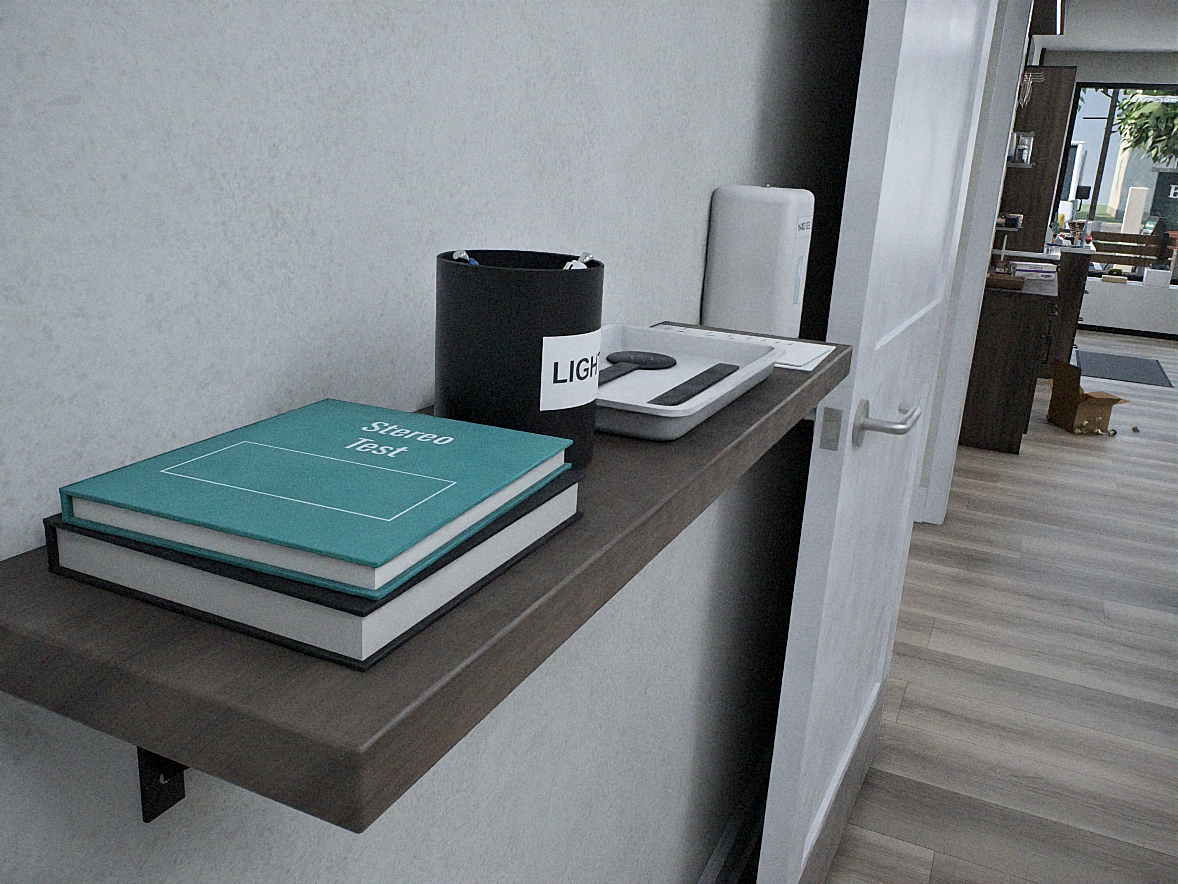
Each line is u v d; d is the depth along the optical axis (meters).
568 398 0.511
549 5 0.706
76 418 0.407
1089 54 8.764
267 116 0.475
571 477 0.455
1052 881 1.929
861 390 1.297
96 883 0.459
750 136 1.216
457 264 0.492
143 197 0.418
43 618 0.342
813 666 1.360
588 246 0.837
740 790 1.892
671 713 1.337
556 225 0.775
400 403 0.620
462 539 0.372
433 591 0.357
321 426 0.462
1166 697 2.651
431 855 0.764
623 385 0.726
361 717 0.295
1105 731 2.469
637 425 0.593
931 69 1.410
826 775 1.731
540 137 0.727
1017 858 1.989
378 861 0.691
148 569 0.357
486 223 0.678
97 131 0.393
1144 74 8.627
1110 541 3.781
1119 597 3.274
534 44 0.696
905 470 1.967
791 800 1.424
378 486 0.387
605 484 0.516
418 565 0.345
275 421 0.465
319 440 0.441
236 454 0.415
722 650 1.552
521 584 0.392
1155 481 4.584
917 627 2.970
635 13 0.843
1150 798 2.210
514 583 0.392
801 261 1.140
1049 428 5.441
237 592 0.340
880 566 1.884
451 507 0.369
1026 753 2.353
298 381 0.529
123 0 0.394
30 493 0.393
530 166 0.721
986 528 3.839
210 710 0.303
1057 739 2.420
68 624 0.339
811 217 1.150
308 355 0.532
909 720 2.464
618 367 0.766
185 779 0.501
